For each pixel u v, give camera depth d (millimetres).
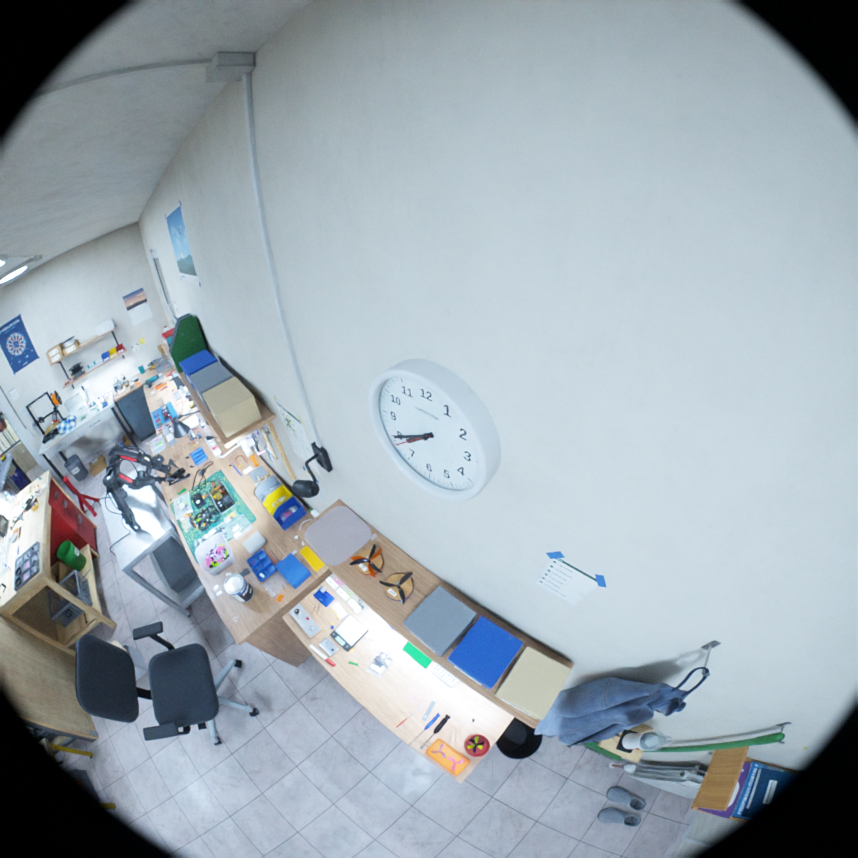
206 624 1688
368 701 915
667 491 325
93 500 2369
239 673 1462
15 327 1625
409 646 1101
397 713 882
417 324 467
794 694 233
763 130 104
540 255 299
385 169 353
